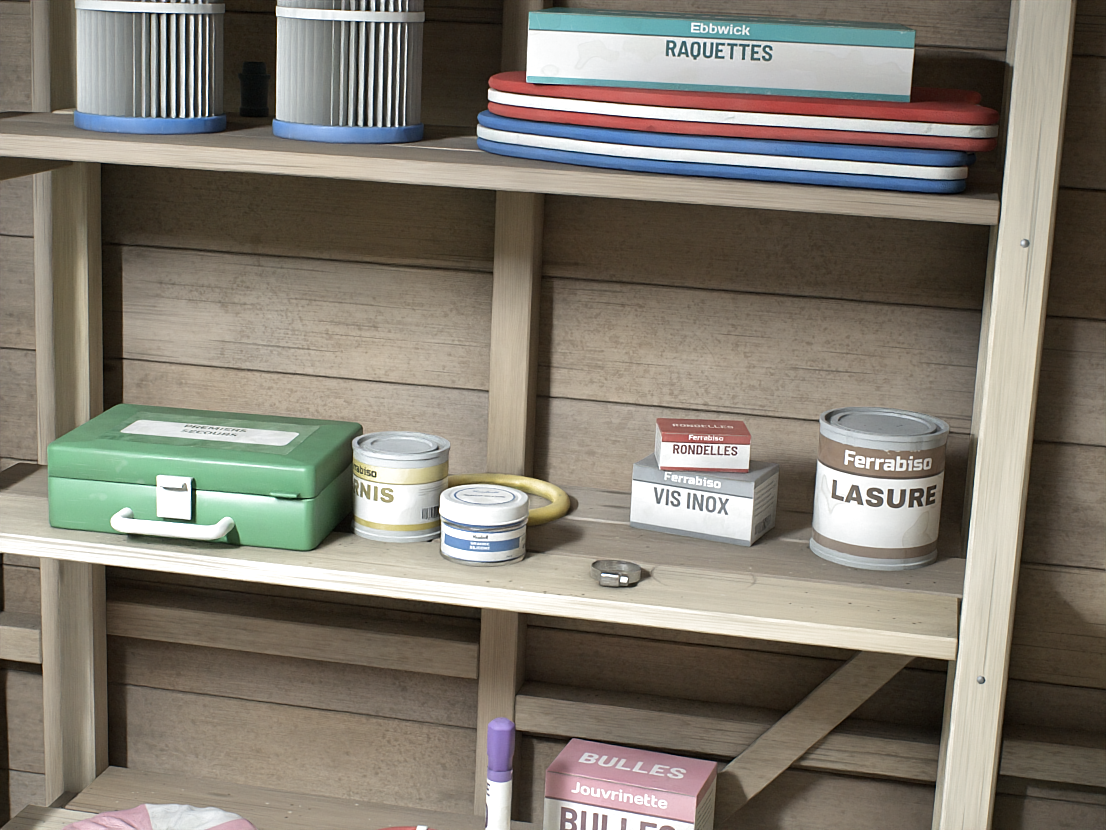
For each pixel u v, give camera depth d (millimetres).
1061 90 1361
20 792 2123
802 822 1934
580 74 1482
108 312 1972
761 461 1861
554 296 1868
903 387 1816
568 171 1453
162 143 1522
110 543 1610
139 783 1990
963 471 1821
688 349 1852
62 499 1635
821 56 1459
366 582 1561
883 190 1423
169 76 1593
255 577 1581
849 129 1420
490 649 1913
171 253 1943
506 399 1852
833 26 1453
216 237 1929
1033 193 1381
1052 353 1779
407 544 1645
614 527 1721
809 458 1850
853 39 1454
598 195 1452
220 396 1966
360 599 1983
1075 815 1872
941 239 1778
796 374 1835
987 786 1486
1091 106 1724
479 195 1862
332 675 2009
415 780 2015
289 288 1924
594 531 1707
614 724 1903
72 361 1898
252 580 1583
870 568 1631
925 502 1629
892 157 1407
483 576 1568
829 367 1827
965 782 1489
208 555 1590
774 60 1463
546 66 1483
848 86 1462
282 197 1905
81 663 1971
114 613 1994
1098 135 1728
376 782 2026
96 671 1981
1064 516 1811
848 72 1460
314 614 1980
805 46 1458
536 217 1818
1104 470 1793
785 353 1833
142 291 1959
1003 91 1665
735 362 1845
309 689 2018
